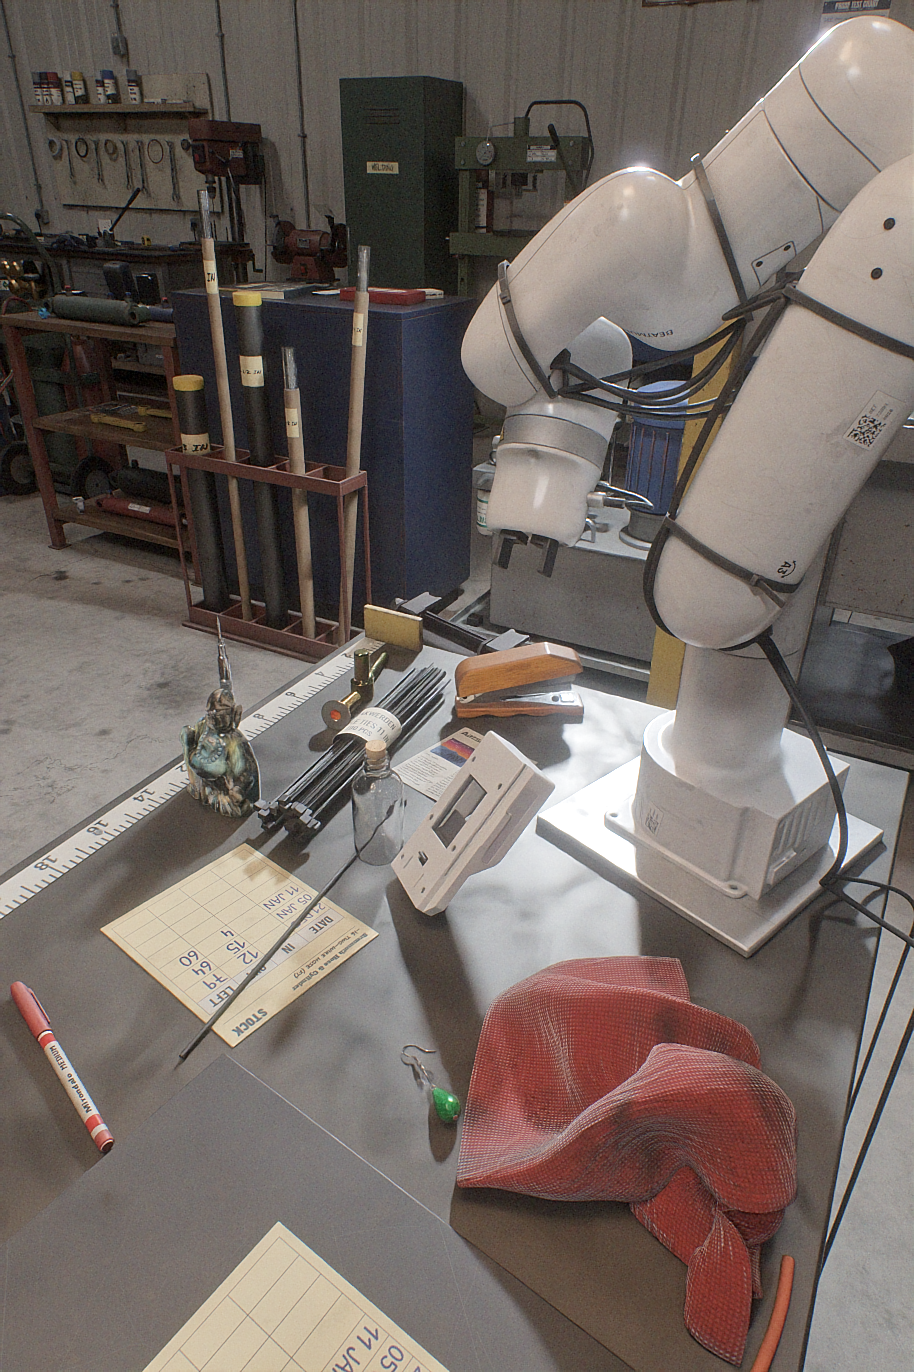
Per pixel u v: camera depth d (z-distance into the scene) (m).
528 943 0.635
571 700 0.905
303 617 2.896
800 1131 0.513
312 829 0.716
